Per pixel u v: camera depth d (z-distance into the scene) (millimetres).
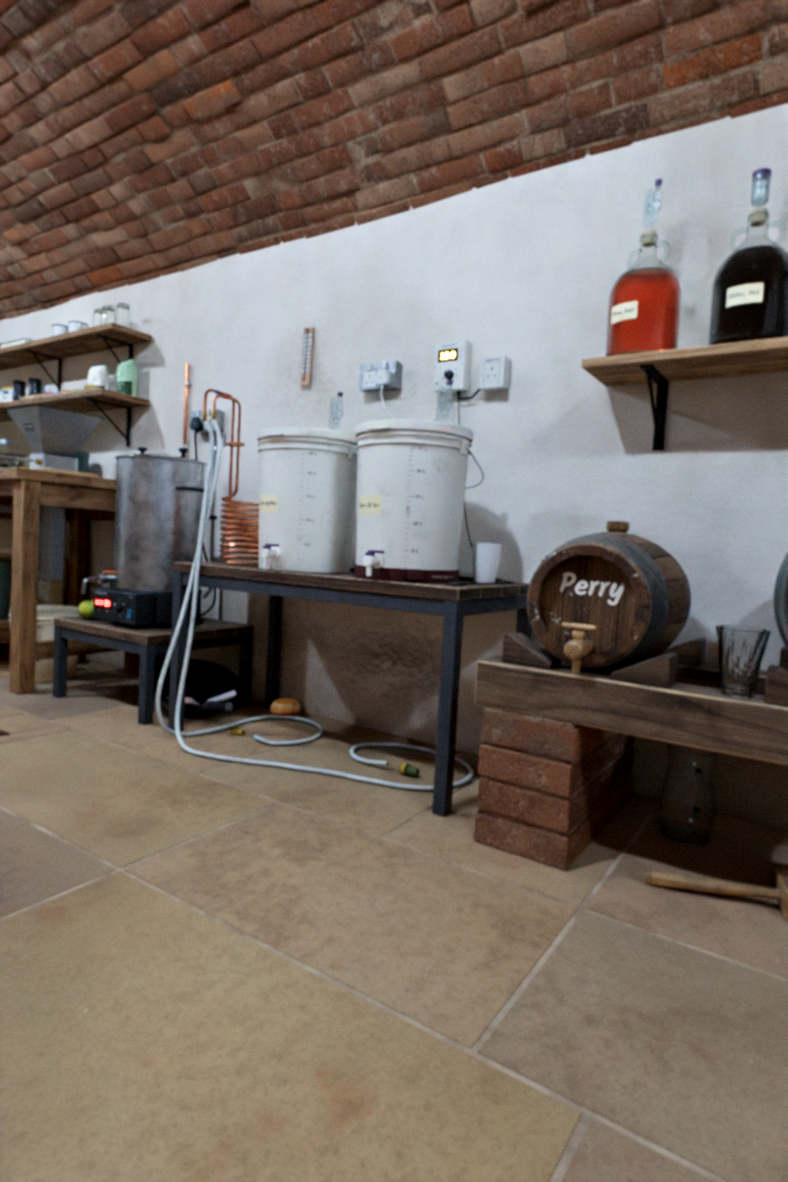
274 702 2421
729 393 1683
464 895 1246
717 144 1686
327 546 1909
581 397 1892
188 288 2808
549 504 1951
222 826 1492
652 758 1803
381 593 1695
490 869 1353
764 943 1138
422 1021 910
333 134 2098
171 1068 805
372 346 2290
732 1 1496
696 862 1432
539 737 1386
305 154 2189
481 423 2067
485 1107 773
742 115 1653
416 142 2021
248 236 2556
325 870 1312
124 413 3068
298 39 1883
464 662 2115
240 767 1869
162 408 2917
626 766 1725
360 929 1118
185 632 2151
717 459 1701
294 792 1707
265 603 2593
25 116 2424
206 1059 822
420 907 1196
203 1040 853
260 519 1962
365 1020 905
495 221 2028
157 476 2327
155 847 1369
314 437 1860
